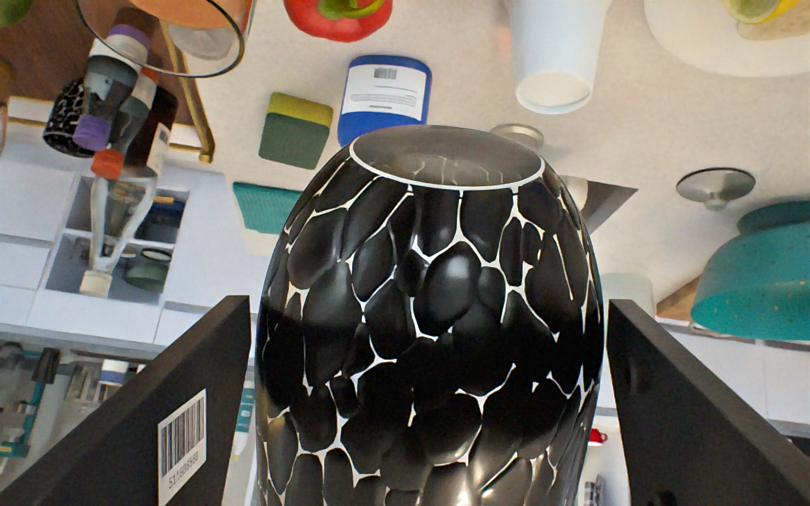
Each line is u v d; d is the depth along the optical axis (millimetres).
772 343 2995
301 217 117
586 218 954
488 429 107
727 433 79
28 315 2675
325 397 109
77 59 883
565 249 111
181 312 2756
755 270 710
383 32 566
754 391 2856
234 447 2807
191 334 108
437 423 105
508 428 108
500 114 663
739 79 570
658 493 96
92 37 833
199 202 2929
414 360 103
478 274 103
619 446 2820
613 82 594
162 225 3322
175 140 2796
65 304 2706
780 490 67
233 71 646
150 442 86
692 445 89
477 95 637
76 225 2948
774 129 633
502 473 111
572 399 115
